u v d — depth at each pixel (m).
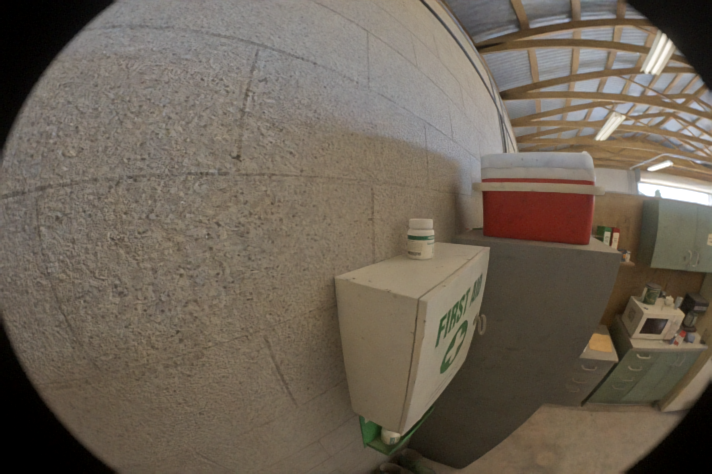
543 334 0.428
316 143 0.251
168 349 0.133
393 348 0.255
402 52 0.369
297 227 0.249
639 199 0.908
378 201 0.357
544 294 0.428
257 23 0.131
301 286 0.260
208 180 0.165
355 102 0.288
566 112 2.359
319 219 0.272
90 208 0.082
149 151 0.115
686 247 0.489
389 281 0.278
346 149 0.291
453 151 0.618
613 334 0.990
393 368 0.261
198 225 0.163
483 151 0.978
